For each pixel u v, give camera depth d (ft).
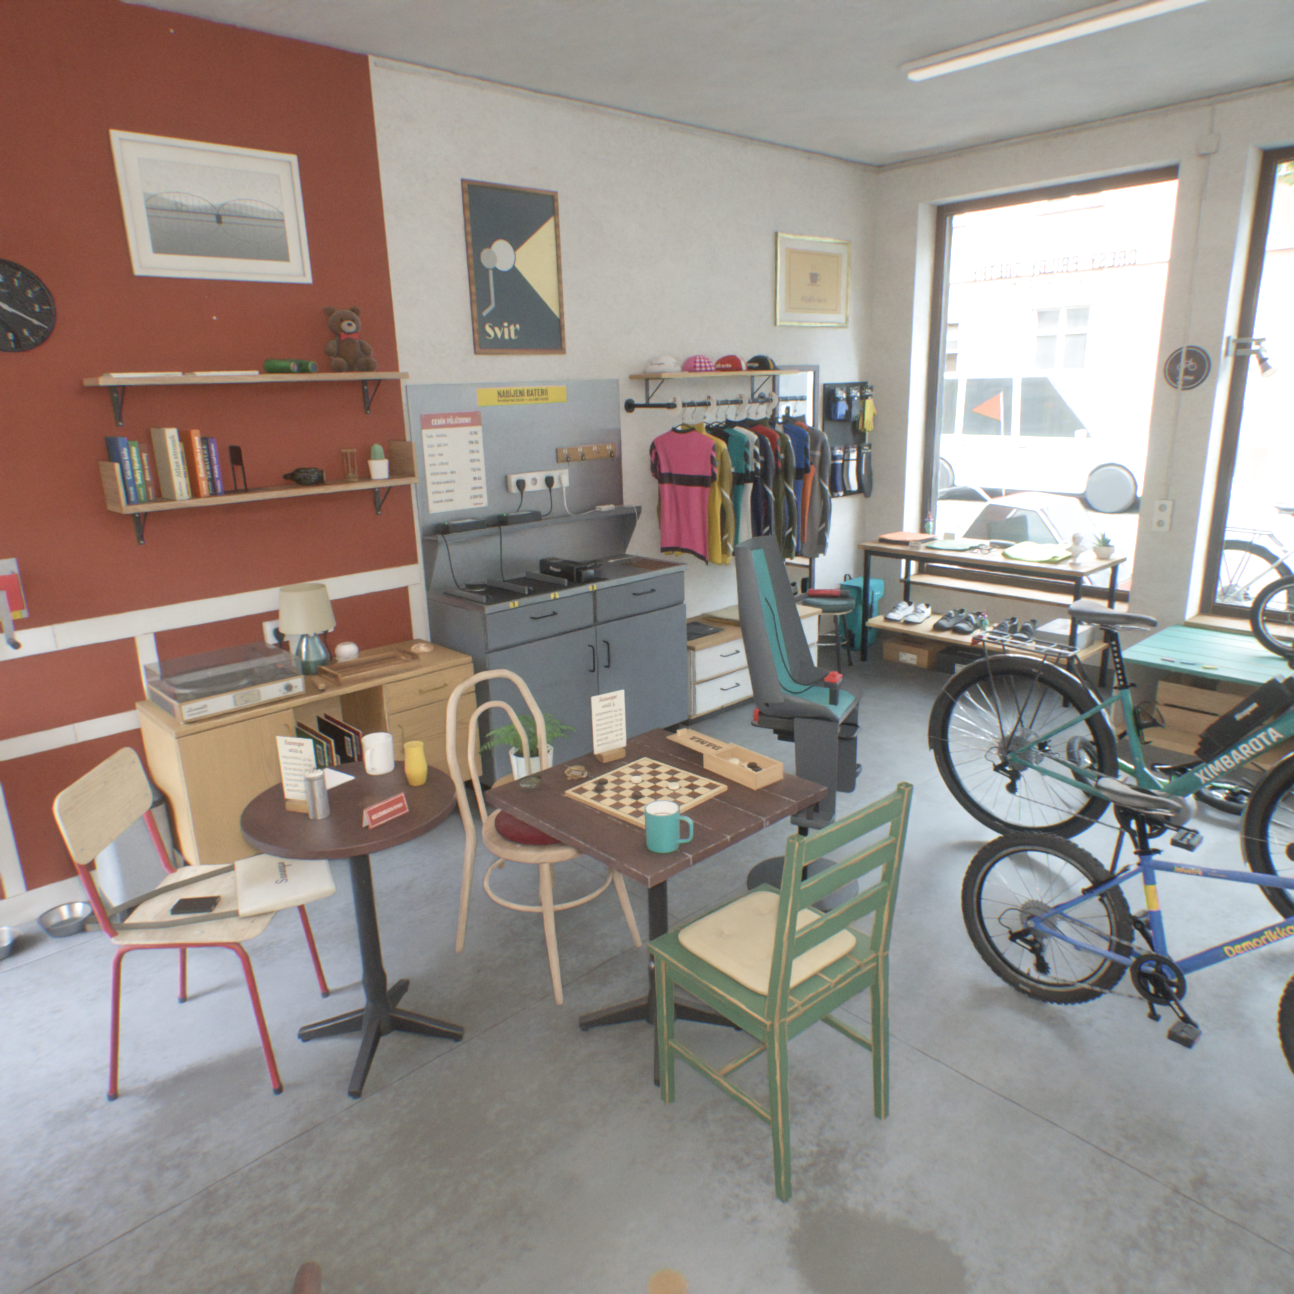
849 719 10.737
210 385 11.116
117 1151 7.494
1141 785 10.504
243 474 11.144
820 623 20.477
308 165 11.418
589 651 14.001
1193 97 14.594
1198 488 15.918
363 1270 6.421
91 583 10.641
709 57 12.112
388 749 8.515
